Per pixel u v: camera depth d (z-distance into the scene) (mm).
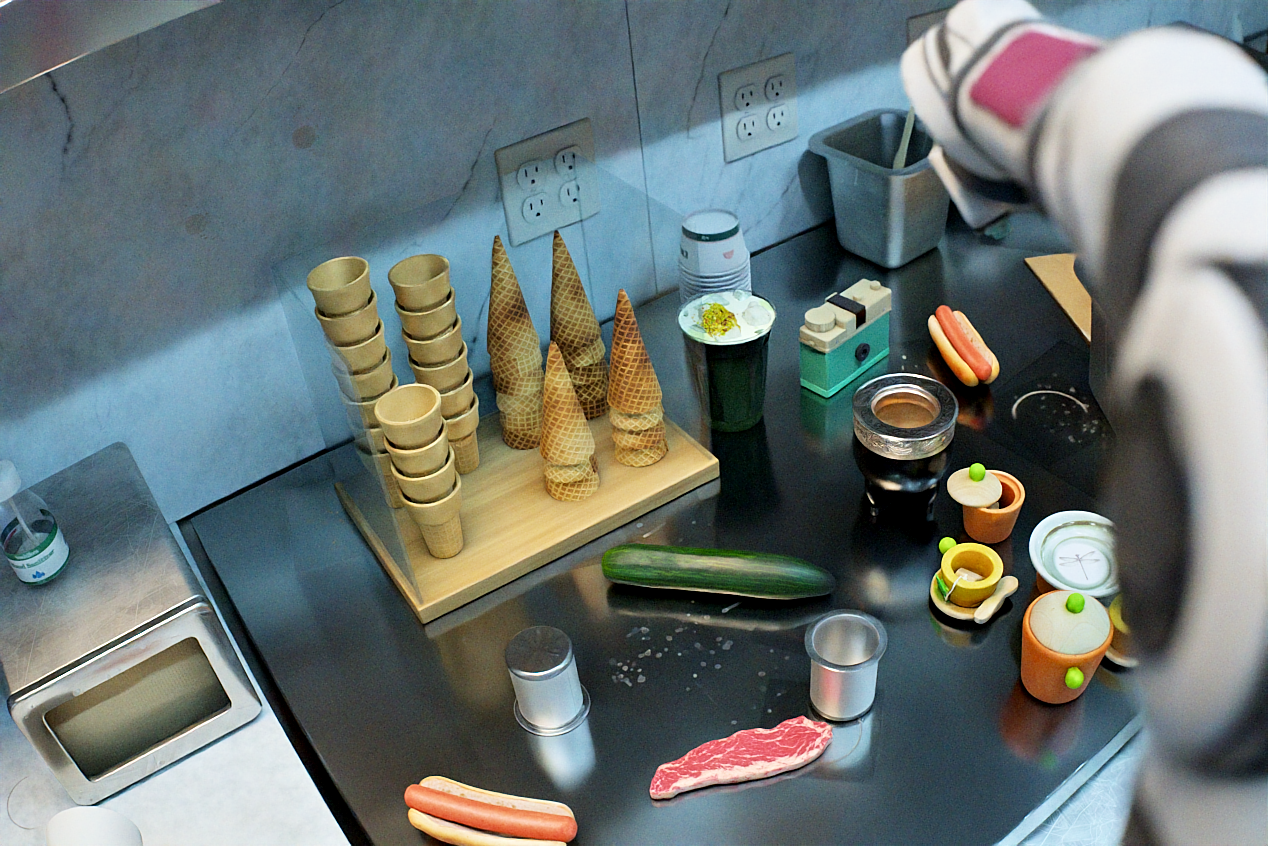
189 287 990
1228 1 1842
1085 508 974
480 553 990
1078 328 1199
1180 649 123
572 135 1155
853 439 983
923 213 1299
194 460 1077
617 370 1008
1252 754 115
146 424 1026
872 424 943
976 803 748
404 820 791
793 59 1277
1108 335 1009
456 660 918
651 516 1035
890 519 997
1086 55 239
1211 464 116
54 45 561
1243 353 112
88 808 711
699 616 931
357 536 1053
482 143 1104
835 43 1309
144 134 893
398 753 843
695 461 1060
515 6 1048
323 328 926
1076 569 855
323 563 1027
